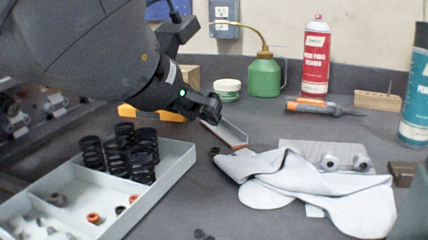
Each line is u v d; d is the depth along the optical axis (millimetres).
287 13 739
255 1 752
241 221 297
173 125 551
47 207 276
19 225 258
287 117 586
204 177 382
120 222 260
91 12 149
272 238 270
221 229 286
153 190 315
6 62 158
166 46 334
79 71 171
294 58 759
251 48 809
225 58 809
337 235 266
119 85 251
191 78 713
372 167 373
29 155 423
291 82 778
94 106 637
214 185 364
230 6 728
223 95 673
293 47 772
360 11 673
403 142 446
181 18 339
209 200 334
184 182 370
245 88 792
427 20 613
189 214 309
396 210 290
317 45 636
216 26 760
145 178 363
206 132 520
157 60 275
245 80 817
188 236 275
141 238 269
